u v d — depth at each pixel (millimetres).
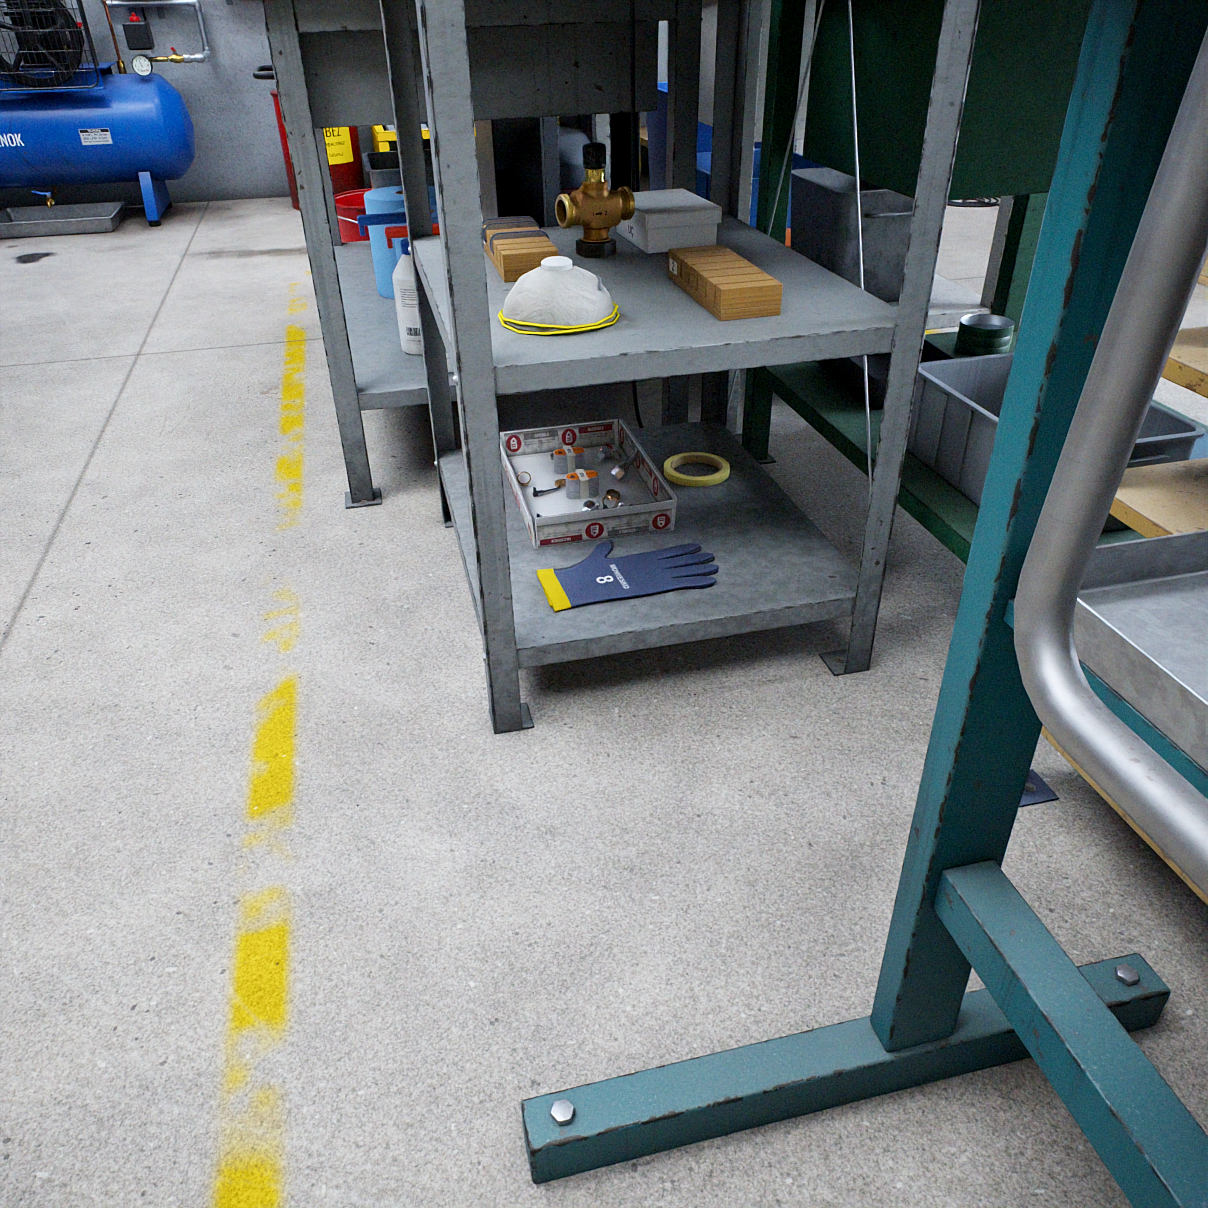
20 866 1034
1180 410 1999
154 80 3566
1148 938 928
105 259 3281
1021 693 594
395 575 1518
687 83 1490
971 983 891
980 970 639
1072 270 451
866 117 1352
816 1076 767
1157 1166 504
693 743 1173
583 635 1159
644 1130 745
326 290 1524
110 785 1134
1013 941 619
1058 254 457
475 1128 789
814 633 1361
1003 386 1384
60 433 2024
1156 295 310
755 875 1001
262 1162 771
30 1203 750
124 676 1312
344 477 1820
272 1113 803
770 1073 770
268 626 1406
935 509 1237
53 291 2953
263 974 915
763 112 1685
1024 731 614
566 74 1483
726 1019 865
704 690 1259
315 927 958
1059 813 1065
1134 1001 820
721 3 1370
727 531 1366
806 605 1207
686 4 1434
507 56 1452
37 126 3473
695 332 1029
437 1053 844
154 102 3537
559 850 1035
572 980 901
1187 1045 838
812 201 1972
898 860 1014
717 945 930
